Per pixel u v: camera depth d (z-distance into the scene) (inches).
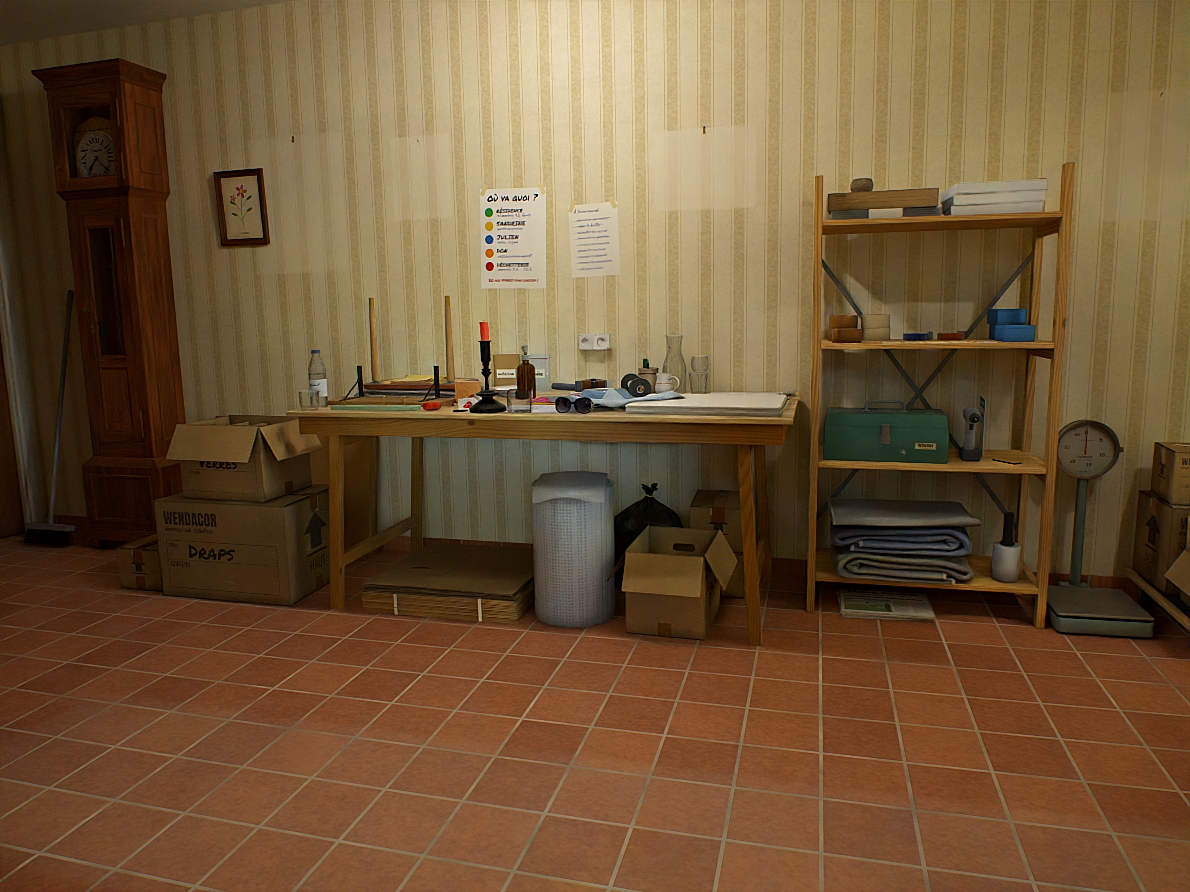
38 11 142.72
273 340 153.70
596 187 133.49
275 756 82.40
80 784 77.69
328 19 141.14
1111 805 71.21
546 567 114.41
